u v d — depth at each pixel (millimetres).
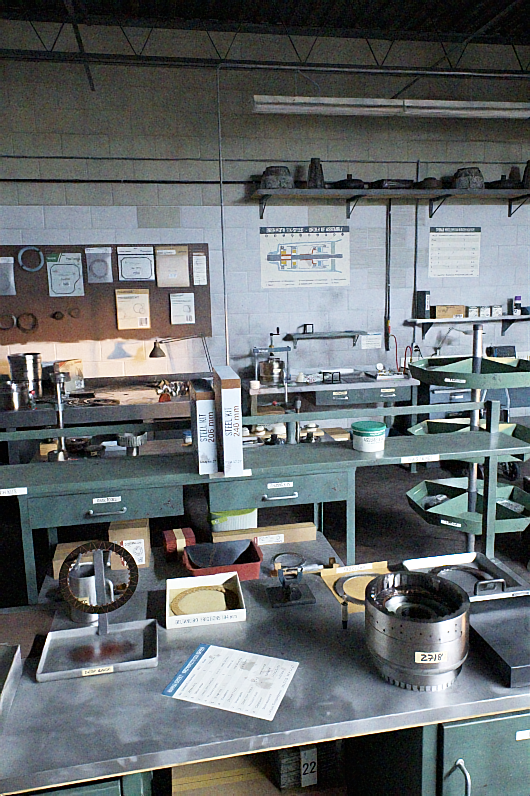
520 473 5394
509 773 1394
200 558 3384
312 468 1624
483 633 1480
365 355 6217
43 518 2899
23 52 4389
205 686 1394
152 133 5492
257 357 6011
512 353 6371
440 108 4917
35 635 1613
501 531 3307
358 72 4870
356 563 3948
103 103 5377
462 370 3423
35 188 5389
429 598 1495
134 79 5391
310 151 5775
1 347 5556
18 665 1428
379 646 1374
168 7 5127
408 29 5762
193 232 5699
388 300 6107
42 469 1632
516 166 6179
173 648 1543
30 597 2957
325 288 6023
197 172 5618
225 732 1252
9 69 5201
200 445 1539
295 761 1749
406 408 1866
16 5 5108
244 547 3436
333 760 1783
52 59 4455
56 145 5363
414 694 1352
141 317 5690
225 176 5669
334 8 5199
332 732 1272
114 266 5590
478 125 6035
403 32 5722
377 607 1372
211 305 5843
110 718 1301
